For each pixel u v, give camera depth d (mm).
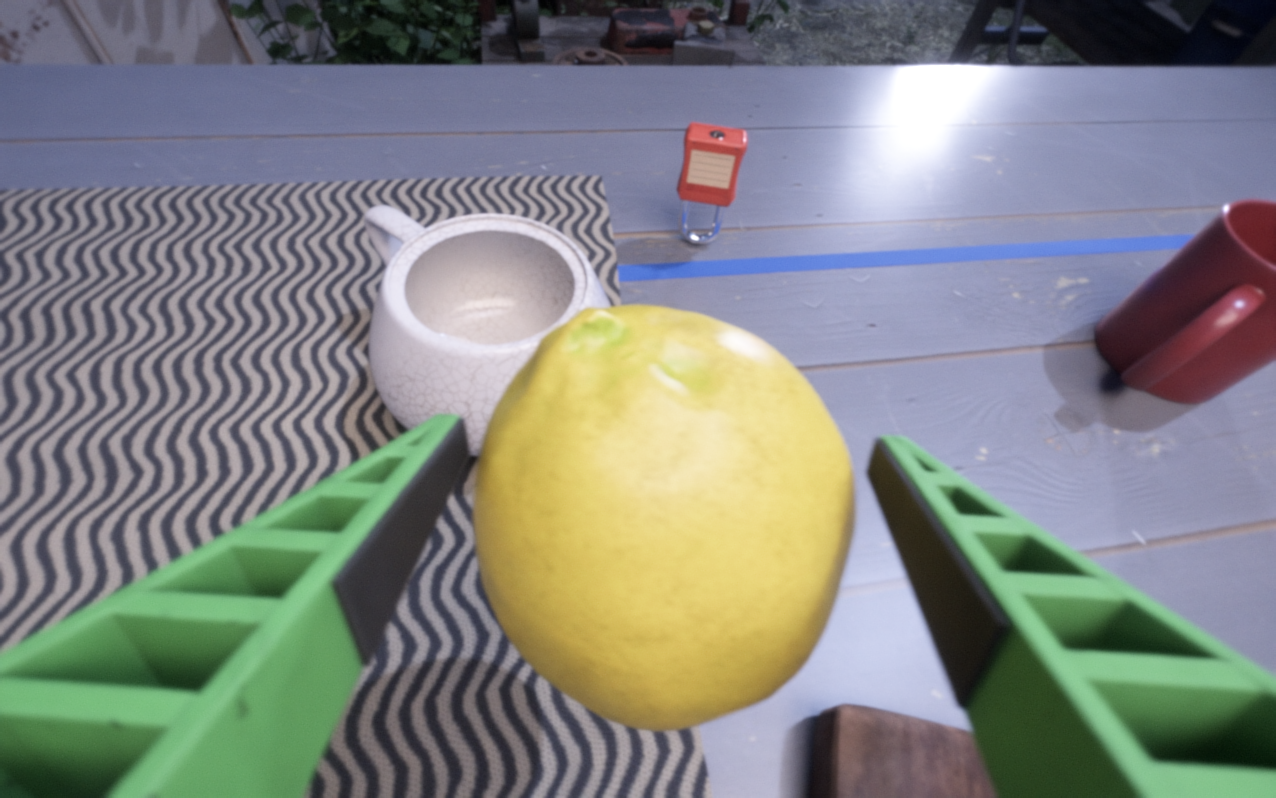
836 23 2800
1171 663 54
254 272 362
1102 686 53
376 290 361
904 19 2889
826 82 573
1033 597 63
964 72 610
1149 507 315
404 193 419
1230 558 301
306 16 885
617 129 493
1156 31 2209
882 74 593
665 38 1254
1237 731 54
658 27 1242
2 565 251
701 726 237
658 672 84
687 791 223
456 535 274
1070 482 321
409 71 521
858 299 393
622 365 83
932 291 404
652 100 525
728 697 93
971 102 573
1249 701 52
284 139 447
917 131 531
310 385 317
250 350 327
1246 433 352
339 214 400
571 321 85
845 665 255
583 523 78
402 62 1078
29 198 385
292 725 57
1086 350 382
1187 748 57
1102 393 361
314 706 61
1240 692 52
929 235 441
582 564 79
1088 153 533
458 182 431
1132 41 2133
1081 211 477
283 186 413
